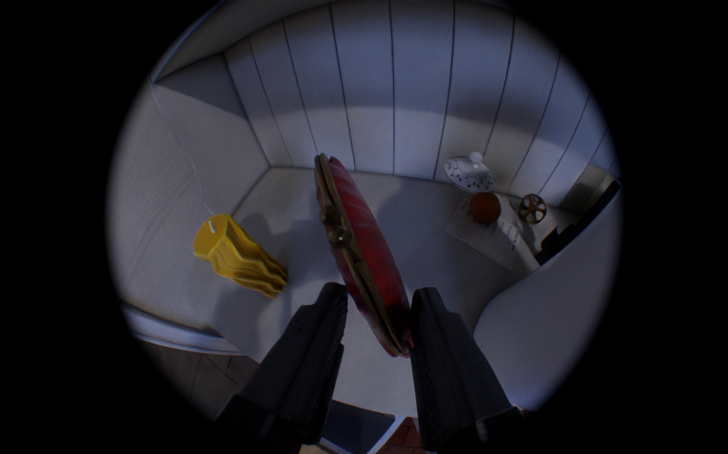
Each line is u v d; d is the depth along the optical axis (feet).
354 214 0.263
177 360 2.194
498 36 0.403
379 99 0.893
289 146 1.343
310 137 1.228
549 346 0.197
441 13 0.421
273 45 0.679
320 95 0.943
